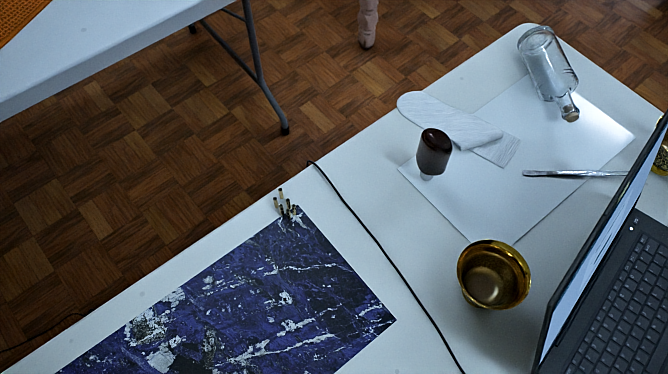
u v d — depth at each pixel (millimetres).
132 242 1593
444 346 731
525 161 882
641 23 2074
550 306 512
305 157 1750
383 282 777
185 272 784
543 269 788
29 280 1531
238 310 754
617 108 943
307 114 1841
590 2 2134
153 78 1921
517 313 754
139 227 1618
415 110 936
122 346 728
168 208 1652
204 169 1725
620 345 716
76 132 1798
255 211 836
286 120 1738
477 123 911
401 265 791
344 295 766
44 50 1009
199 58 1971
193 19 1104
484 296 751
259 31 2044
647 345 716
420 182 861
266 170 1724
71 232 1609
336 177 868
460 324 746
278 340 733
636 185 673
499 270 752
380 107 1857
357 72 1939
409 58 1976
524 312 755
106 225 1621
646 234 800
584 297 745
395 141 905
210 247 804
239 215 832
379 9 2108
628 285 758
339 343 731
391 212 836
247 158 1747
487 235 813
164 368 713
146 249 1581
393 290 771
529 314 754
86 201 1663
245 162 1739
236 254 798
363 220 828
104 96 1878
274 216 831
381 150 896
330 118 1832
